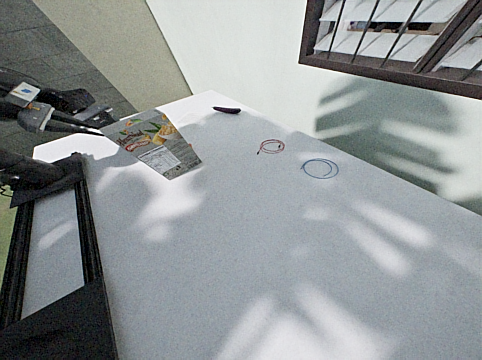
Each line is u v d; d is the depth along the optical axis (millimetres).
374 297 380
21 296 454
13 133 1732
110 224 582
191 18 1152
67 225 599
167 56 1892
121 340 377
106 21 1470
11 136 1742
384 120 649
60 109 500
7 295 439
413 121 579
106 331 365
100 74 1721
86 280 443
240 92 1336
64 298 416
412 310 360
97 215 614
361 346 333
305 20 618
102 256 510
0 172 602
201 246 498
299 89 862
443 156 582
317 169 649
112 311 415
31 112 347
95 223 592
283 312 380
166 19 1439
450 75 466
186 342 363
